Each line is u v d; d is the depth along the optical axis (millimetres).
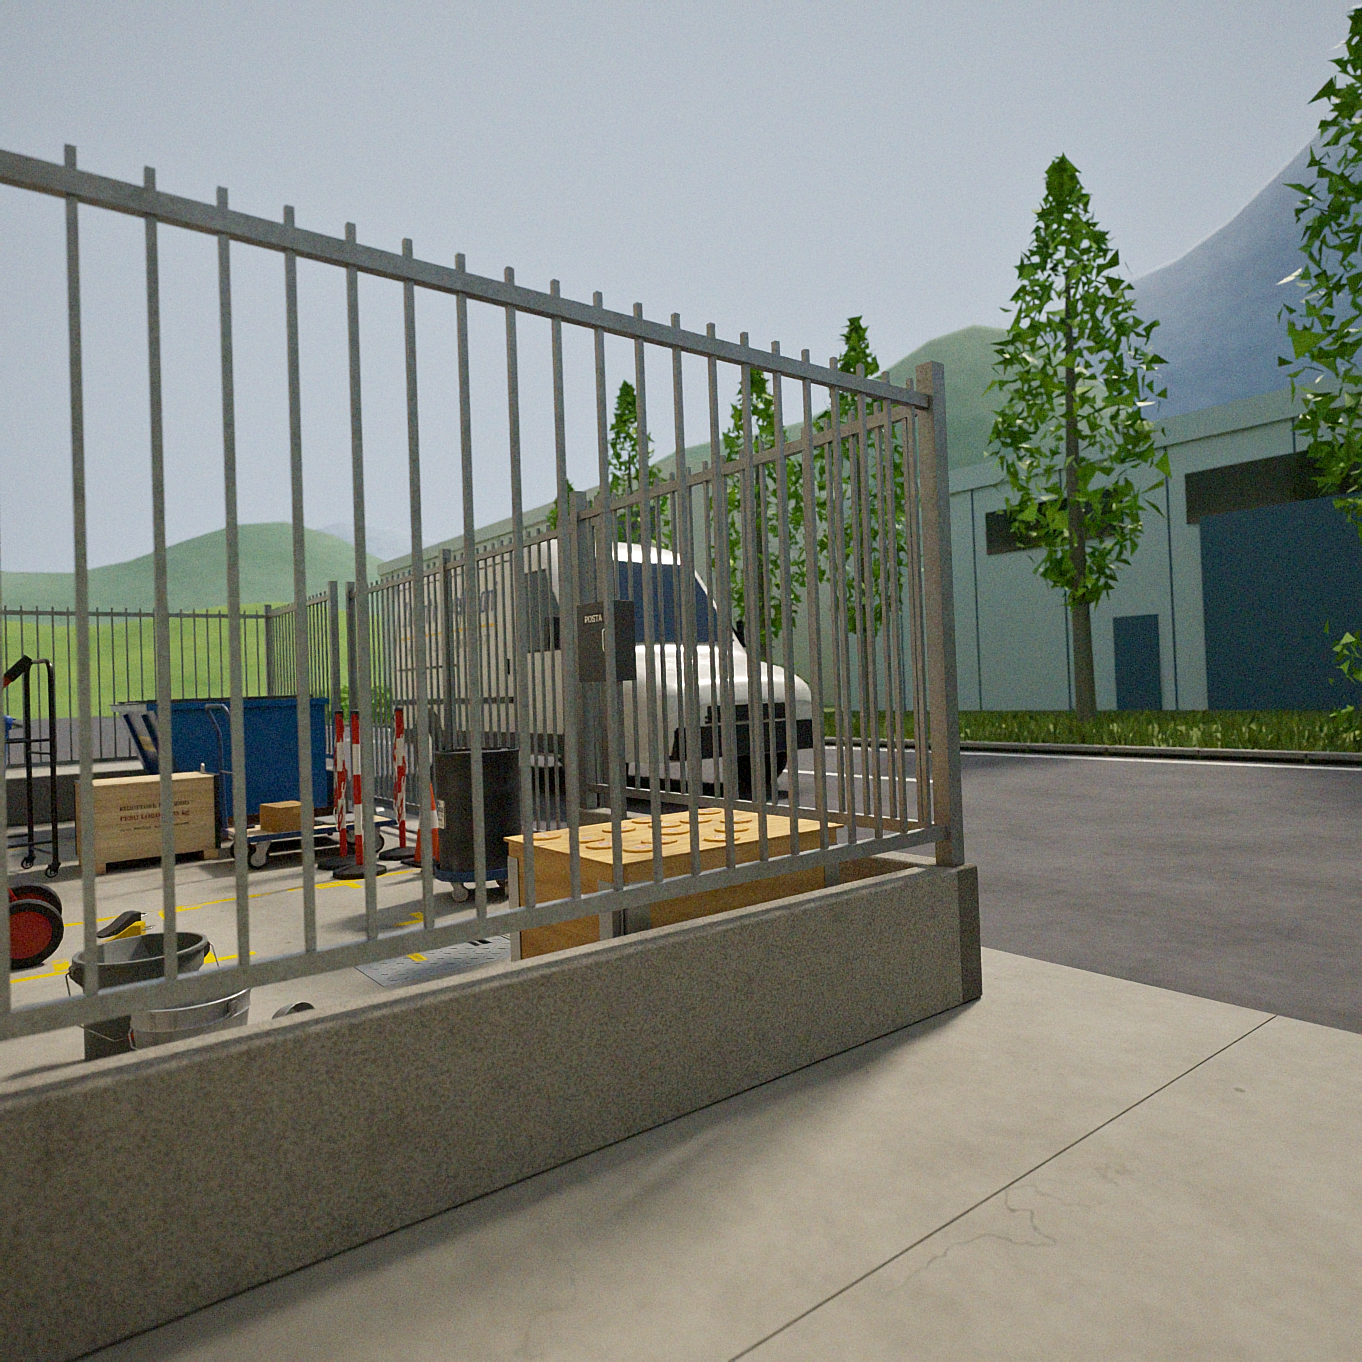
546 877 2490
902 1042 2443
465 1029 1751
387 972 3241
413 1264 1566
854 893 2445
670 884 2116
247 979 1562
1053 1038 2433
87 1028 2347
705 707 7448
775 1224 1643
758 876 2284
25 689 5623
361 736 1711
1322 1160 1788
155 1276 1426
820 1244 1580
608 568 2051
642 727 7382
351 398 1720
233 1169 1498
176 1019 2157
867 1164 1835
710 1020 2117
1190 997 2698
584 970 1916
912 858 2889
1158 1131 1924
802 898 2410
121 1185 1403
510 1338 1378
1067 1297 1423
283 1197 1543
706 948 2117
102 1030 2405
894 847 2604
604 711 4483
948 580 2777
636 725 4075
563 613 1983
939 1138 1928
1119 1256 1518
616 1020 1960
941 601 2753
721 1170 1833
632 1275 1515
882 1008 2481
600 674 3893
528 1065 1830
